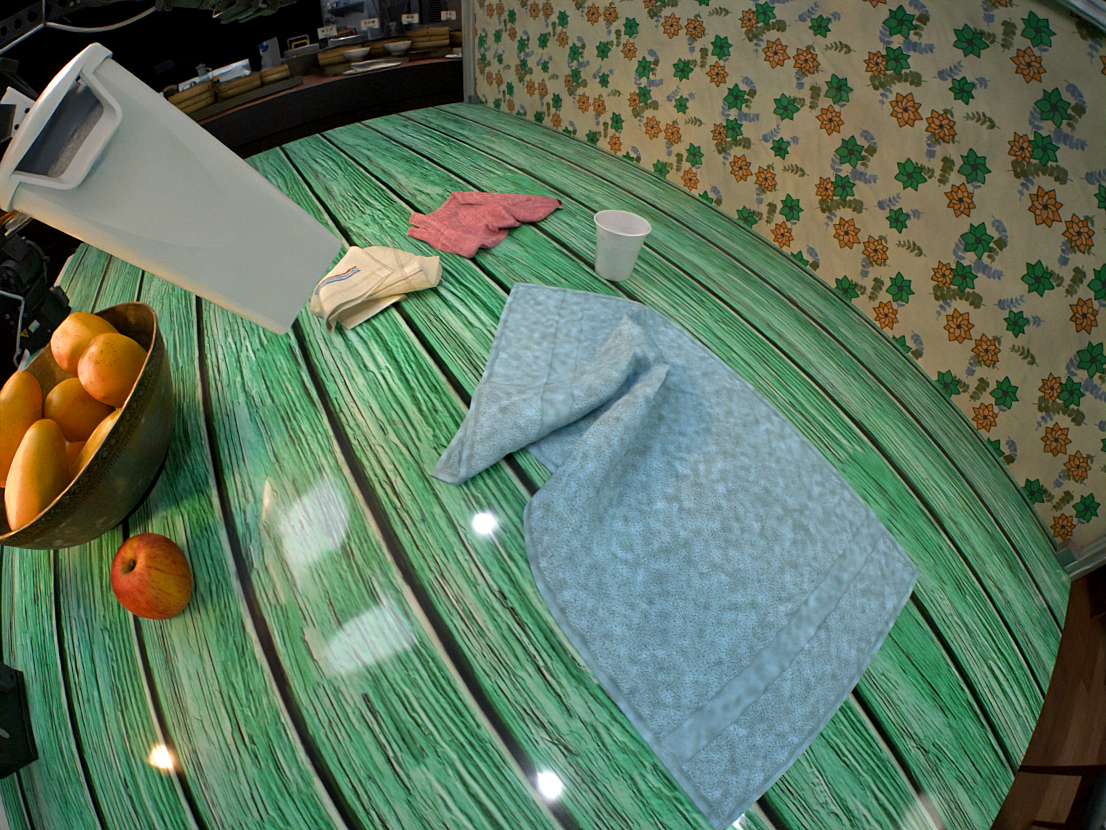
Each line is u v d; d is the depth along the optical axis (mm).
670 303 486
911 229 390
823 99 379
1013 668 250
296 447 362
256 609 286
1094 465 250
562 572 301
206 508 326
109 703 226
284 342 433
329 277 441
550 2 609
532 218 561
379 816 219
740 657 277
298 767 230
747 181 581
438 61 1234
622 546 321
